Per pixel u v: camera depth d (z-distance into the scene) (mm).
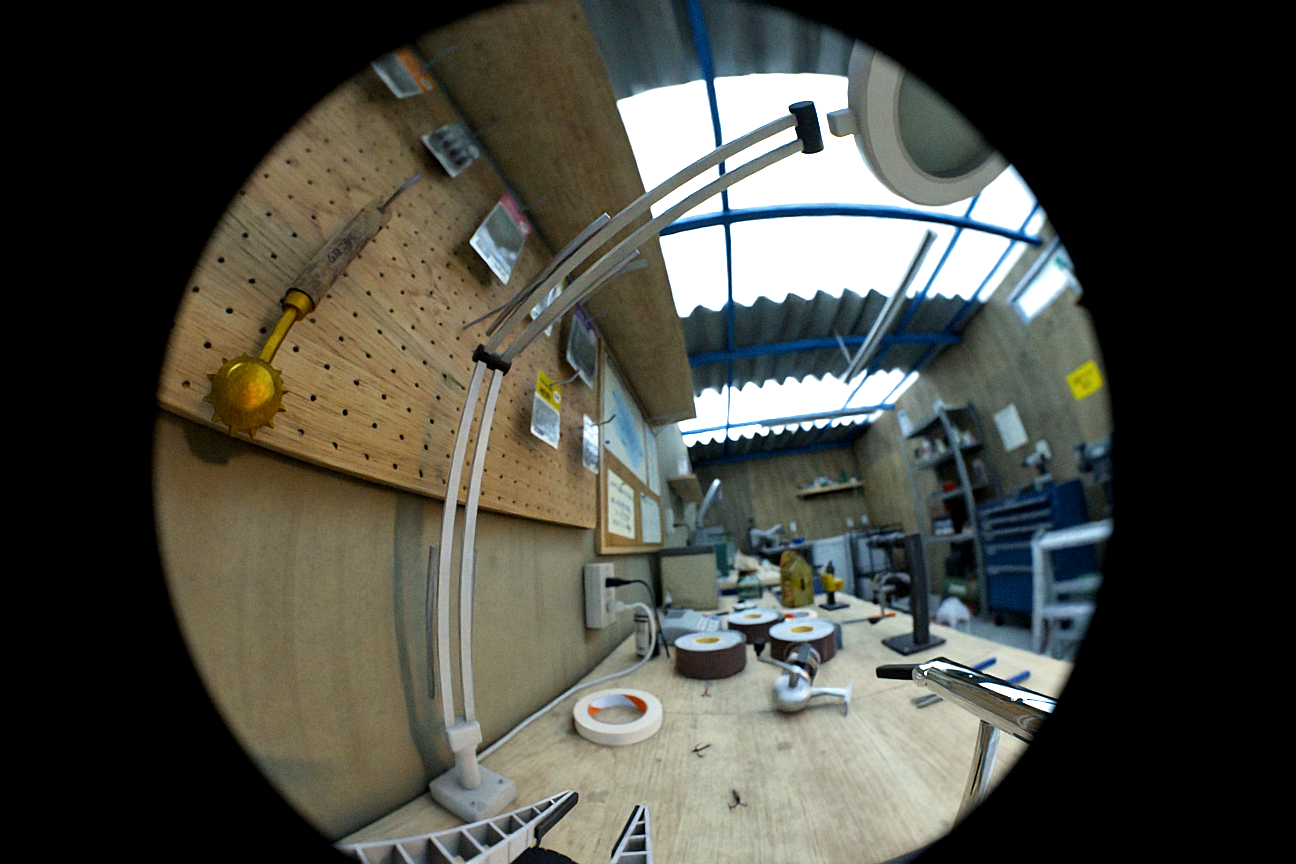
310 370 101
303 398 98
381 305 148
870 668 265
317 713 71
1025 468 834
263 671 52
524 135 249
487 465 268
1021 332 680
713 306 1496
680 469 1641
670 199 906
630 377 993
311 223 74
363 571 141
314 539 110
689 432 3197
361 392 139
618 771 173
